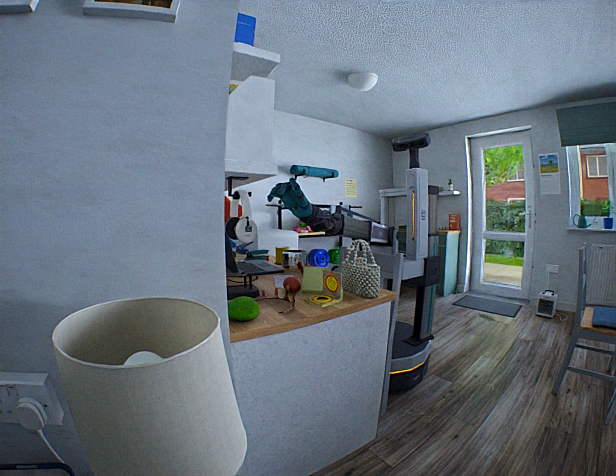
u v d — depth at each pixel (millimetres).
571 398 791
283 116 3026
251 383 630
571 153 1972
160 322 316
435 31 1381
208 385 199
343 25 1438
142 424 146
